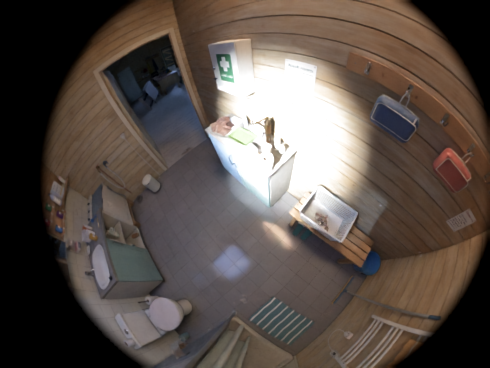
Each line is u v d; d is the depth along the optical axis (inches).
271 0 14.22
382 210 34.06
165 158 92.51
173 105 140.17
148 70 179.31
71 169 26.23
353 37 13.37
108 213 41.59
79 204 31.29
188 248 60.00
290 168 54.21
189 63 53.43
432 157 15.38
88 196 40.56
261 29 22.07
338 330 31.37
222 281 52.35
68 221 18.93
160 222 66.61
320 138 36.39
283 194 74.88
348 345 20.32
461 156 9.38
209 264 56.40
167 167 86.55
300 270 54.71
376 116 18.60
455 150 10.27
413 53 8.12
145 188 78.35
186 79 59.87
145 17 18.52
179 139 102.73
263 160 40.44
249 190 71.78
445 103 8.51
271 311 44.70
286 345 34.23
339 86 22.77
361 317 29.13
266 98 39.88
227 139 51.06
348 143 30.68
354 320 30.44
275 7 15.53
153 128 117.46
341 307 42.79
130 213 62.62
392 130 17.71
